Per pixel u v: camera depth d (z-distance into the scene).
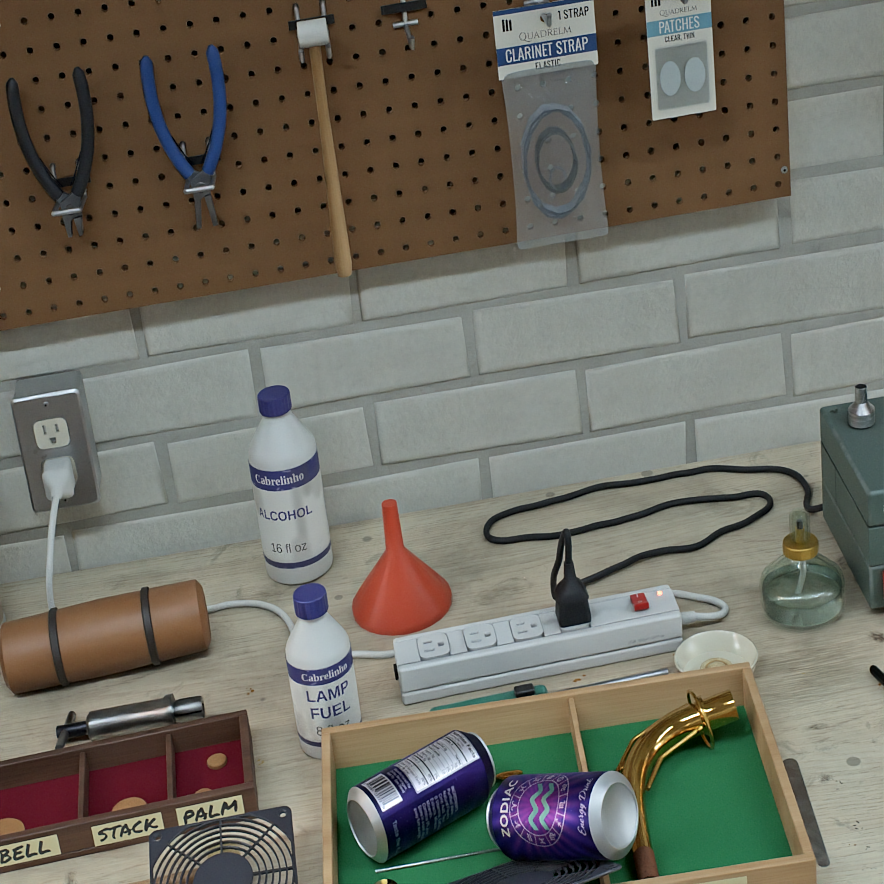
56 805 1.709
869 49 1.938
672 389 2.063
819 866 1.528
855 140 1.975
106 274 1.915
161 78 1.844
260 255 1.923
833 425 1.858
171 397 2.010
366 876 1.576
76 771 1.743
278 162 1.888
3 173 1.865
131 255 1.910
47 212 1.884
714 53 1.888
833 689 1.717
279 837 1.588
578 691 1.688
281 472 1.926
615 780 1.482
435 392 2.040
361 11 1.838
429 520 2.054
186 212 1.898
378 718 1.769
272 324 1.990
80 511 2.050
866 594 1.801
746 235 2.002
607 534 1.984
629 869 1.542
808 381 2.075
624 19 1.866
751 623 1.819
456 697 1.781
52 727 1.825
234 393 2.015
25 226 1.888
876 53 1.940
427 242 1.935
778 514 1.974
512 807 1.520
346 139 1.885
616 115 1.903
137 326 1.979
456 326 2.009
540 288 2.004
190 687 1.851
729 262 2.015
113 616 1.854
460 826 1.613
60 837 1.647
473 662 1.771
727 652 1.779
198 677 1.863
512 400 2.049
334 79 1.861
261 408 1.925
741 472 2.050
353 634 1.891
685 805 1.598
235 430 2.035
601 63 1.881
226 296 1.974
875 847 1.538
